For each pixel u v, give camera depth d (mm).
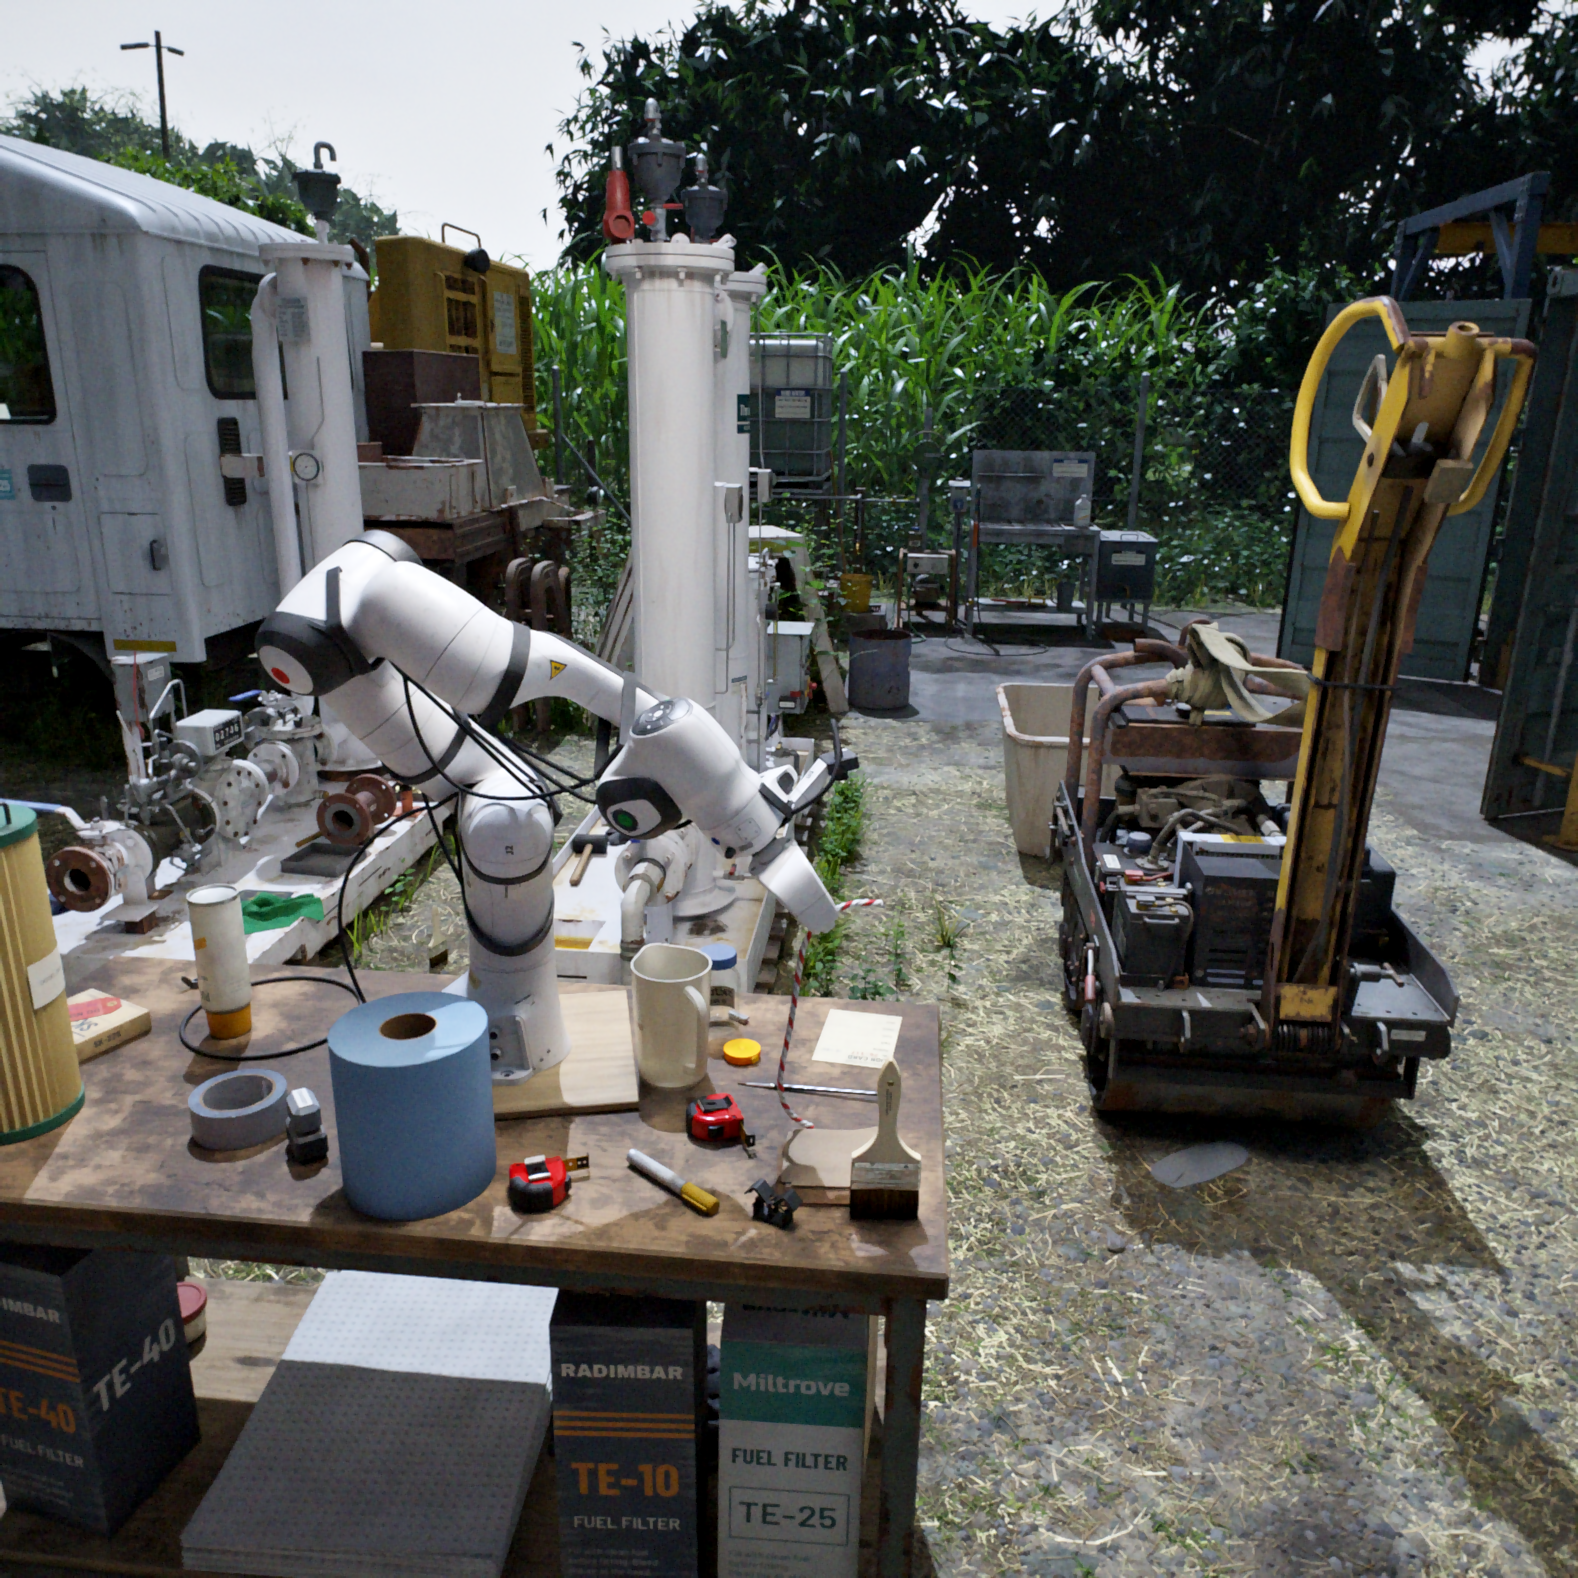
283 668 1318
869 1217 1359
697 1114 1493
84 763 5874
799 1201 1337
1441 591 7812
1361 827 2543
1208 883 2725
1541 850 4977
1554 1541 1953
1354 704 2434
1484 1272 2552
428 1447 1692
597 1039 1700
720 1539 1490
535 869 1491
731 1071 1648
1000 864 4753
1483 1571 1899
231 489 5806
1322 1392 2241
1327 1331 2388
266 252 4440
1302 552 8134
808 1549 1484
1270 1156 2938
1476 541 7645
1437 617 7830
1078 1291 2486
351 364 6969
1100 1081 3201
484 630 1311
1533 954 4035
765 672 4722
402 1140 1313
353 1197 1358
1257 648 8935
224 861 4110
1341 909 2636
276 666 1320
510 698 1327
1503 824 5264
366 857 4202
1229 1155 2930
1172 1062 2858
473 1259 1328
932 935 4119
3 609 5631
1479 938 4151
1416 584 2309
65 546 5503
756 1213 1354
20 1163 1434
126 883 3535
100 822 3507
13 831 1401
